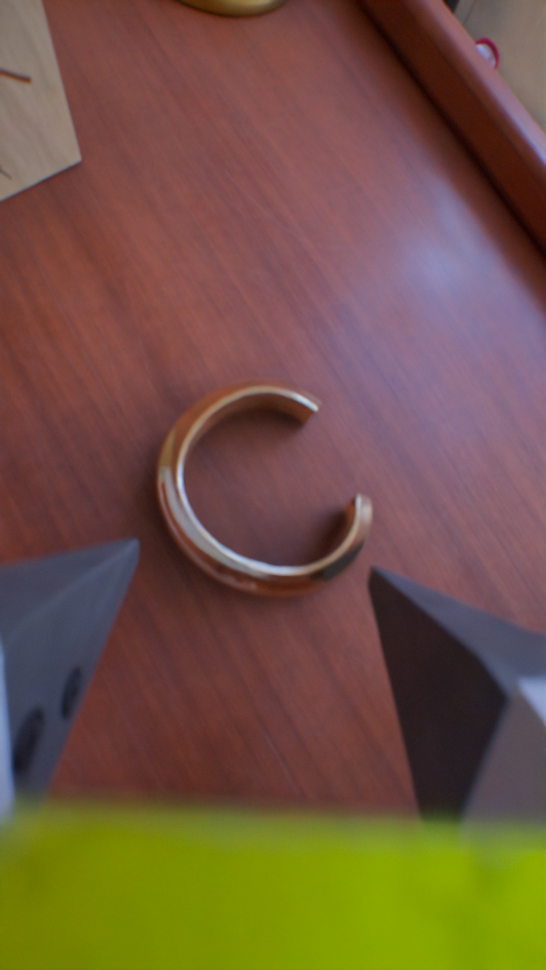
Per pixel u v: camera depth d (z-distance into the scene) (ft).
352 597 0.477
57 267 0.504
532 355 0.619
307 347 0.546
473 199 0.676
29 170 0.505
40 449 0.449
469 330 0.606
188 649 0.430
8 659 0.165
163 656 0.424
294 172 0.615
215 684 0.427
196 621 0.438
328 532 0.490
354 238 0.606
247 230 0.572
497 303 0.630
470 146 0.686
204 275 0.542
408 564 0.500
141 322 0.508
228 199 0.579
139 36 0.621
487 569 0.519
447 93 0.676
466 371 0.587
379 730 0.447
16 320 0.478
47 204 0.522
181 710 0.415
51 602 0.198
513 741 0.170
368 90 0.691
